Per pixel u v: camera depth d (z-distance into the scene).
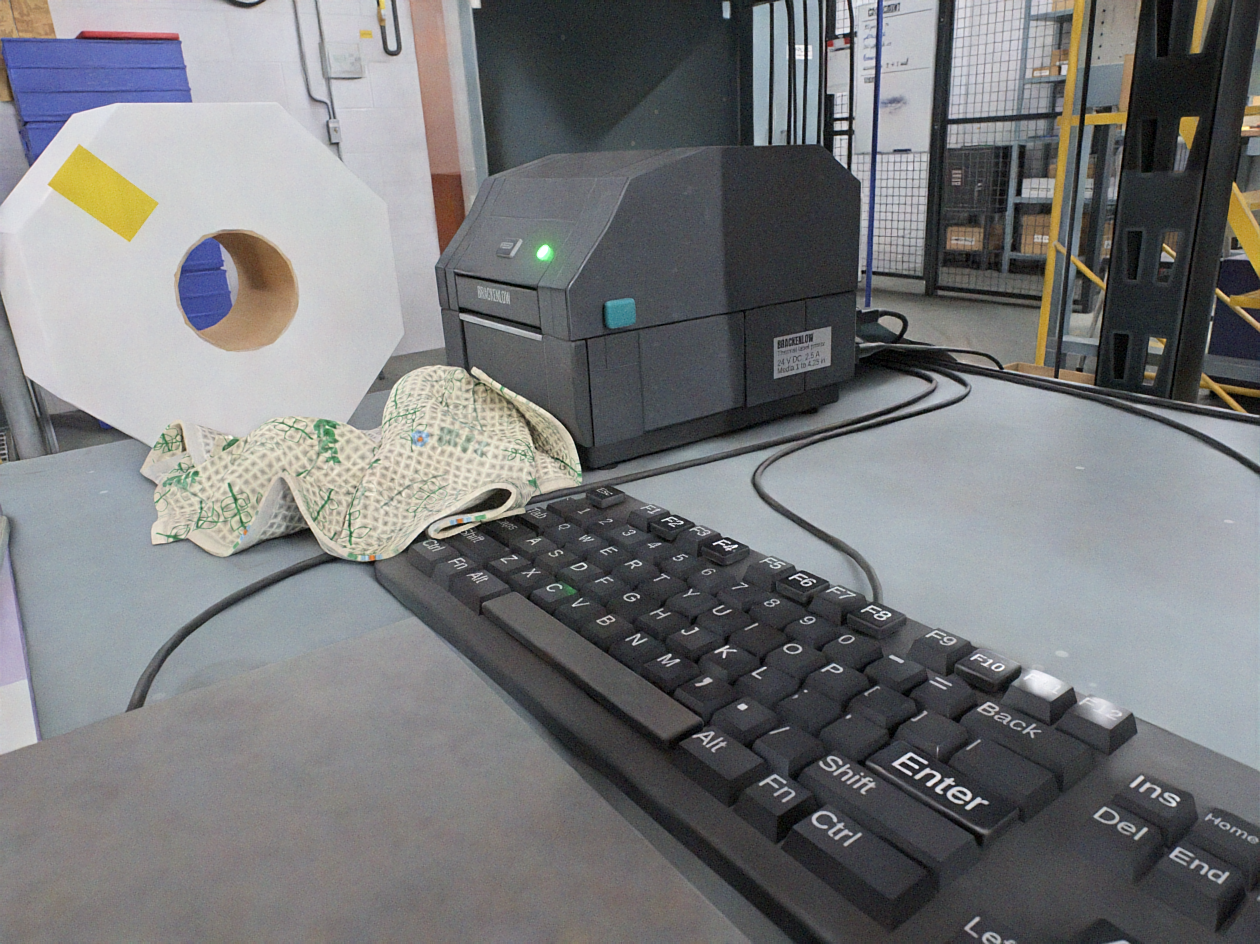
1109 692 0.324
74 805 0.214
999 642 0.359
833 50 5.889
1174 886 0.217
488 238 0.618
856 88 5.812
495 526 0.444
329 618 0.406
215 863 0.194
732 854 0.242
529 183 0.607
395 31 4.354
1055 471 0.534
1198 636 0.356
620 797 0.285
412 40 4.462
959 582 0.409
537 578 0.388
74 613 0.424
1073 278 3.603
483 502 0.504
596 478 0.562
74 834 0.205
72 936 0.177
